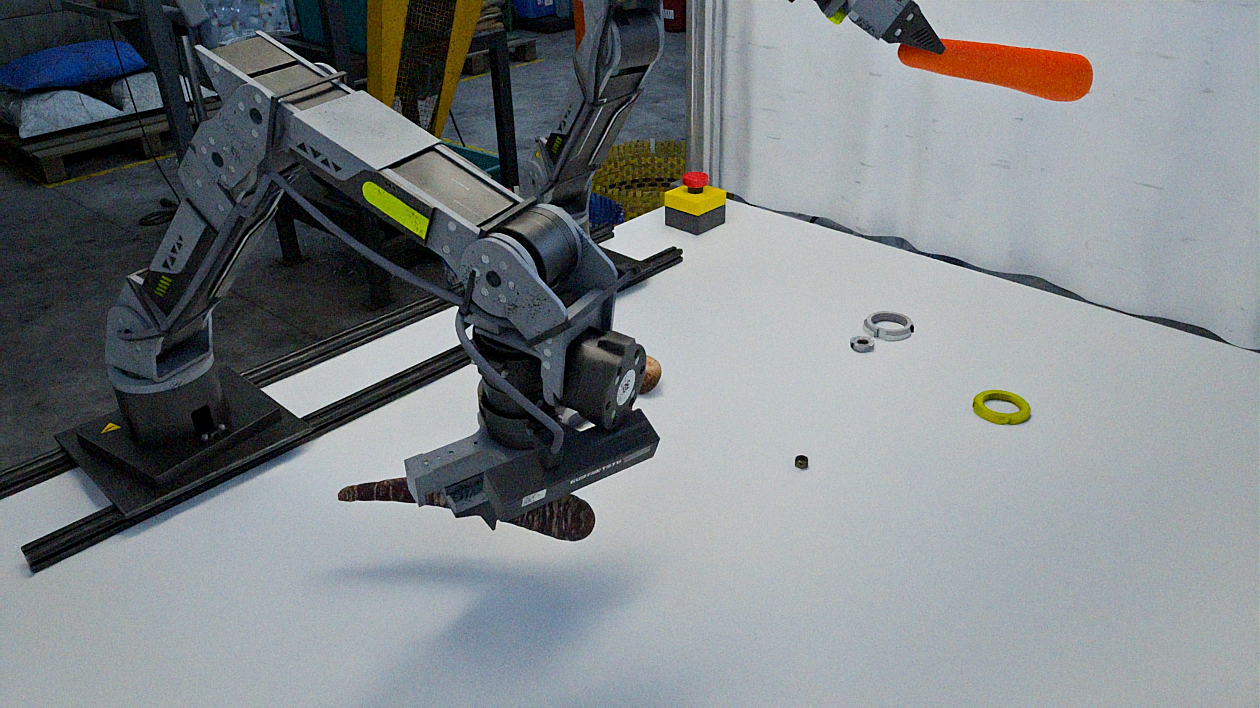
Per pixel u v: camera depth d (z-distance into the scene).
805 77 1.401
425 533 0.853
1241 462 0.908
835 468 0.918
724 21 1.463
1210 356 1.080
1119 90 1.097
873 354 1.107
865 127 1.350
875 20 0.698
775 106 1.441
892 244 2.192
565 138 1.080
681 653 0.722
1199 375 1.046
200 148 0.696
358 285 3.269
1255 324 1.079
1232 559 0.794
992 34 1.182
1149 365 1.067
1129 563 0.793
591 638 0.738
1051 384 1.039
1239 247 1.073
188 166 0.720
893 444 0.950
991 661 0.707
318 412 0.996
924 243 1.349
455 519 0.868
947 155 1.278
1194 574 0.780
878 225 1.402
